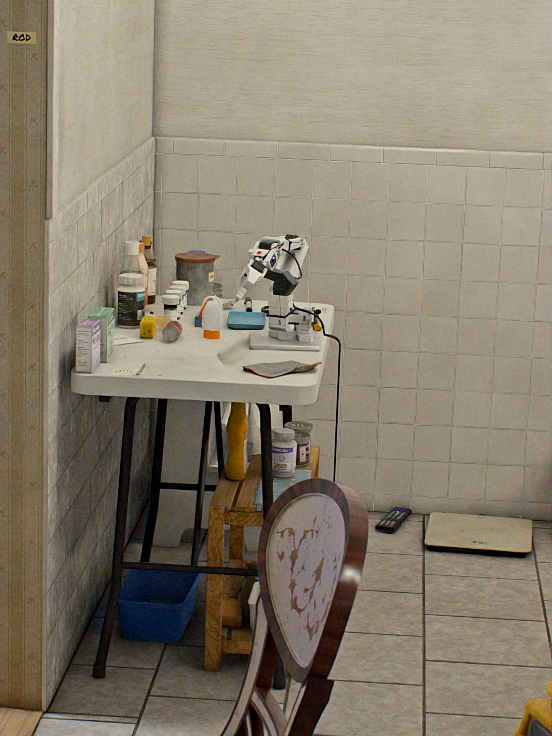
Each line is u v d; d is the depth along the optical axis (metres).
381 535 5.468
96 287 4.568
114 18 4.696
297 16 5.384
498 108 5.401
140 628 4.592
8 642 4.150
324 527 2.492
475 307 5.527
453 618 4.831
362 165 5.457
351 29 5.381
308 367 4.210
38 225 3.933
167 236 5.547
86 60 4.327
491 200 5.453
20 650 4.152
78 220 4.272
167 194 5.519
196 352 4.367
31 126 3.887
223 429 5.587
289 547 2.585
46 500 4.069
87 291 4.442
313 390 4.109
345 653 4.574
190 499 5.264
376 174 5.460
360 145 5.449
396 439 5.635
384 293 5.537
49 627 4.166
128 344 4.424
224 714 4.200
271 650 2.589
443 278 5.514
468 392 5.586
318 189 5.482
